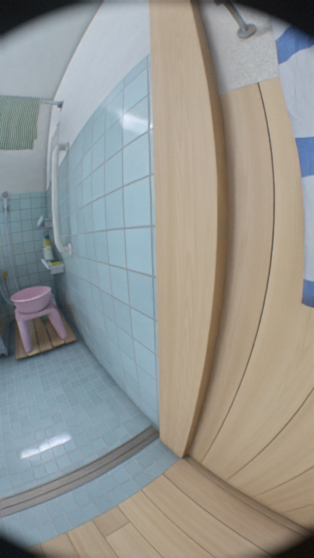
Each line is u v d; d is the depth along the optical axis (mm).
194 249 220
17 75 469
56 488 259
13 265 1228
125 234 391
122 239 406
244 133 146
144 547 128
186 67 126
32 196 1189
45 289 1048
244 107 129
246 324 215
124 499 268
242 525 155
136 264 384
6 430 405
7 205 1063
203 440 342
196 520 198
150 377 464
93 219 518
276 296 177
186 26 81
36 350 904
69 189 680
